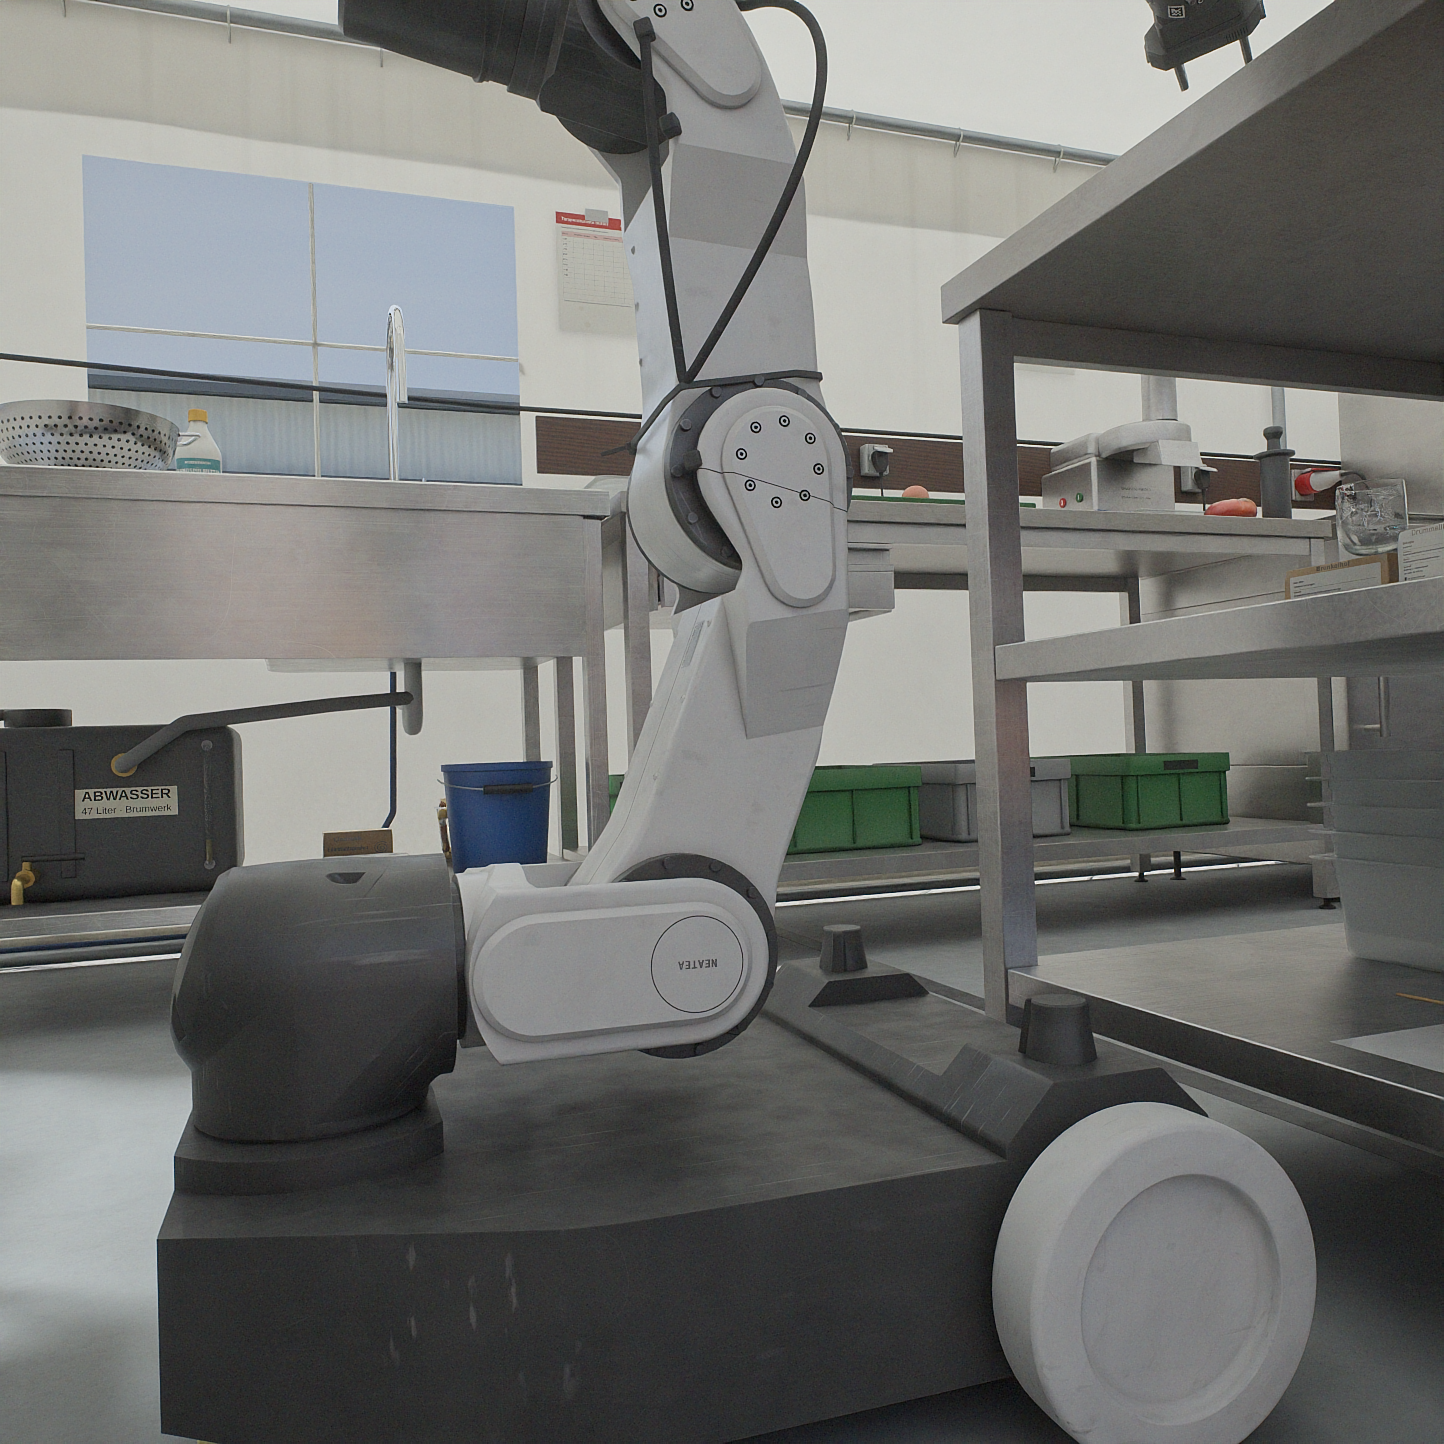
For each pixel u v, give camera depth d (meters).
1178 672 1.125
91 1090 1.560
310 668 2.402
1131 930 2.526
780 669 0.847
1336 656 0.944
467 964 0.768
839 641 0.855
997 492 1.185
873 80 3.140
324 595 1.979
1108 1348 0.677
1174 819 2.747
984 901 1.200
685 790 0.844
